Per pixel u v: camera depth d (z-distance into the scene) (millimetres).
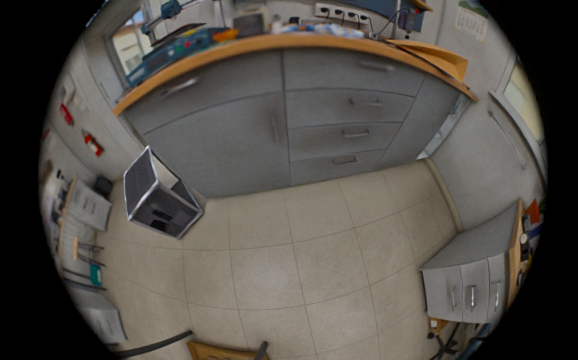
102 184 821
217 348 351
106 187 900
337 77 375
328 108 477
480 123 384
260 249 785
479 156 455
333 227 845
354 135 566
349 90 419
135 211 418
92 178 708
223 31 335
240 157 613
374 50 260
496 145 269
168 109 330
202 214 903
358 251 750
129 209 414
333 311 557
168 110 333
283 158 676
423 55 259
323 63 332
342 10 416
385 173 1042
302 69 343
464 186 635
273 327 509
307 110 473
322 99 442
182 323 424
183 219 760
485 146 380
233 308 567
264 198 968
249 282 671
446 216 772
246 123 472
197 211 834
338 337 445
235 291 633
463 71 183
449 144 761
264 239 819
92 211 495
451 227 708
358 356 320
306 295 627
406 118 552
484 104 289
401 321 417
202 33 215
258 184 834
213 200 963
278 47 278
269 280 682
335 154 720
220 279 667
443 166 870
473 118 440
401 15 296
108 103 483
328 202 937
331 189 988
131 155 925
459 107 529
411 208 862
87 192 455
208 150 534
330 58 319
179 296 550
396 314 463
